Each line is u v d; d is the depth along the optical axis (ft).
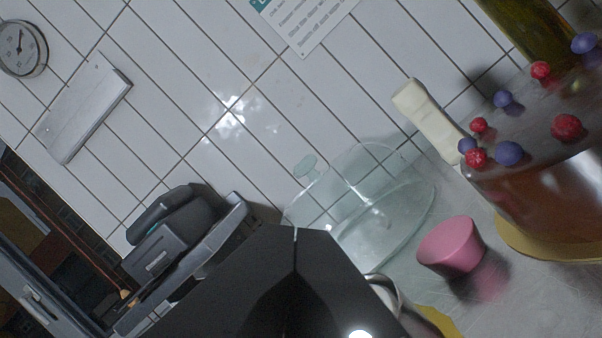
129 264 2.173
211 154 2.601
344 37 2.311
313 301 0.260
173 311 0.220
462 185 1.524
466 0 2.171
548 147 0.763
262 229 0.325
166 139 2.625
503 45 2.193
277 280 0.262
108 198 2.793
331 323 0.238
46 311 4.320
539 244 0.904
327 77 2.377
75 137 2.652
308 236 0.325
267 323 0.267
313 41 2.336
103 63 2.560
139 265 2.165
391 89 2.336
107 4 2.482
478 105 2.282
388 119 2.377
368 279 1.095
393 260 1.459
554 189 0.756
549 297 0.771
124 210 2.795
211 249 1.912
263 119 2.495
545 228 0.840
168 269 2.163
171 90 2.544
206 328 0.212
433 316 0.997
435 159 2.057
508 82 2.161
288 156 2.524
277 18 2.338
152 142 2.646
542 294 0.791
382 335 0.226
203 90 2.512
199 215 2.389
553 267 0.826
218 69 2.467
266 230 0.324
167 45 2.486
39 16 2.569
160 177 2.694
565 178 0.730
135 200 2.764
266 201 2.615
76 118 2.620
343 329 0.227
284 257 0.290
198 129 2.577
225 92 2.493
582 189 0.725
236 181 2.616
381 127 2.394
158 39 2.483
